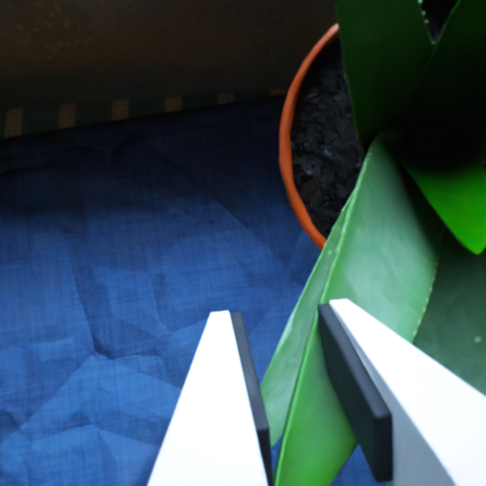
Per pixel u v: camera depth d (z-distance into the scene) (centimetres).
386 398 7.9
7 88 54.7
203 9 46.7
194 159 46.5
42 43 49.2
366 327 9.5
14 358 42.9
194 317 43.4
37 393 42.3
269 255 44.5
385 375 8.0
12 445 41.4
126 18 47.1
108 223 45.3
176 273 44.2
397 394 7.6
